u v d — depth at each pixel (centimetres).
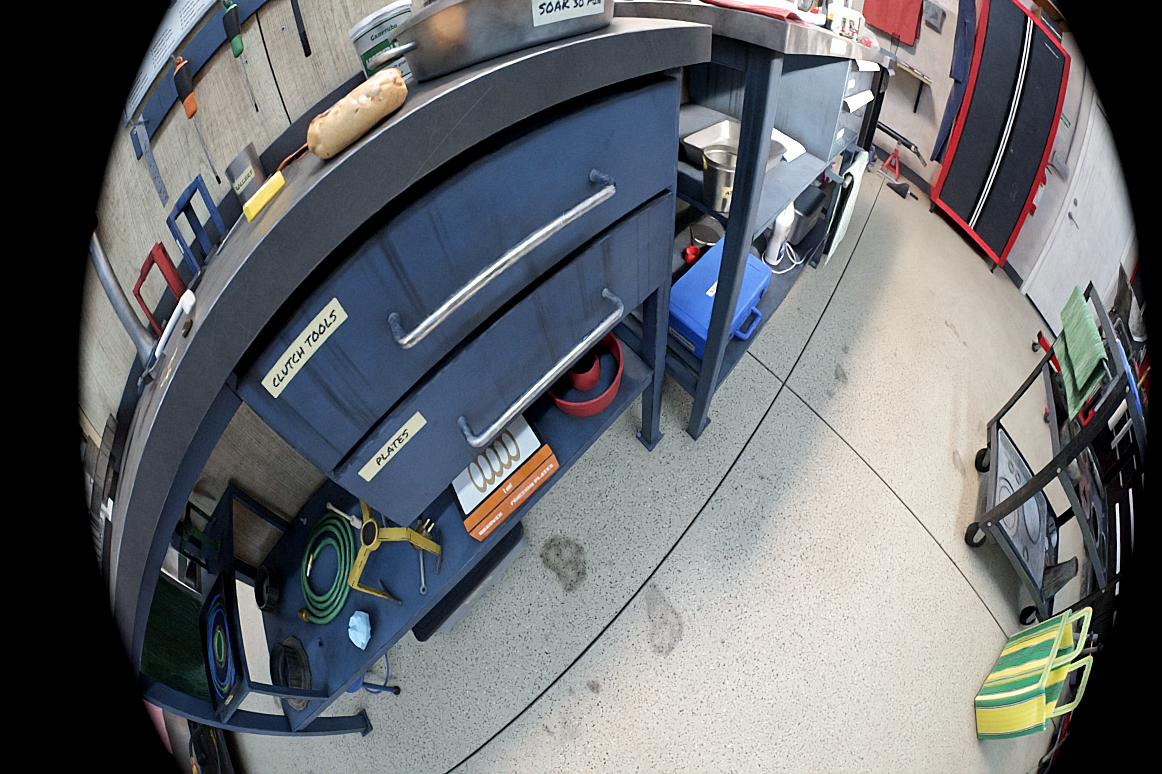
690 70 83.2
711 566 79.6
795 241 110.4
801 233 107.0
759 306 96.7
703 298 88.8
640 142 32.6
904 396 97.1
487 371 33.6
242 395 13.2
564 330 40.0
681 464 94.8
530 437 59.3
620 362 66.9
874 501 80.6
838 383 103.3
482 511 52.7
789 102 66.4
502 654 70.9
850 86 54.6
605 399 65.9
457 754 55.4
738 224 47.7
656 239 44.4
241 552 43.2
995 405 86.1
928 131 158.9
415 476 32.1
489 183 23.3
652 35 23.7
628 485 93.0
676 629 72.4
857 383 102.4
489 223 25.3
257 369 13.9
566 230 32.1
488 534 55.8
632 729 60.4
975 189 123.6
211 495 32.9
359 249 17.8
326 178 12.7
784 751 51.5
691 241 114.8
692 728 59.1
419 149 16.7
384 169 15.5
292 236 12.4
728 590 75.8
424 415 29.6
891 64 70.4
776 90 32.4
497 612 76.6
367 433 26.0
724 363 87.0
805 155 69.3
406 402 27.5
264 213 14.8
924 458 83.6
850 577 71.2
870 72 65.3
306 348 17.1
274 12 13.8
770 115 34.6
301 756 39.7
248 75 16.1
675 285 92.0
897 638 58.2
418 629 62.1
